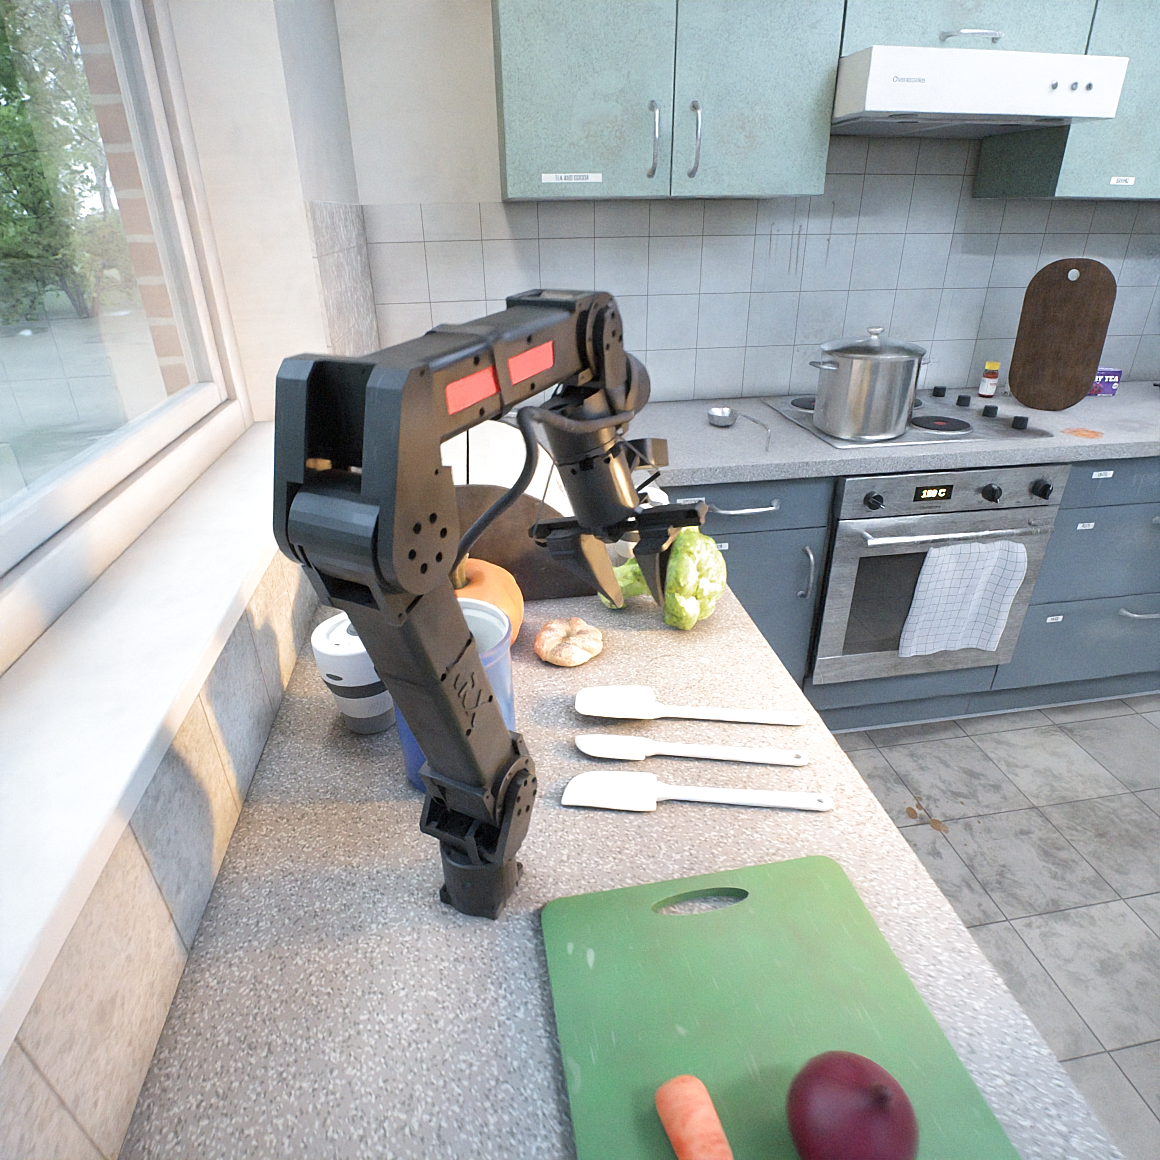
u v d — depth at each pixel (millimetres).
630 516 626
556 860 626
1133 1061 1284
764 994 502
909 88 1431
